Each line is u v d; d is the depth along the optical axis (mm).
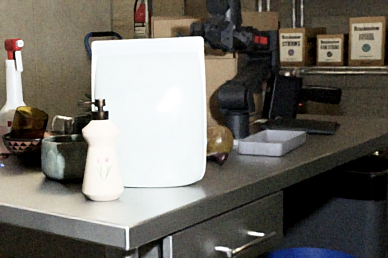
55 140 1492
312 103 4191
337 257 2168
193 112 1310
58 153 1394
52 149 1401
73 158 1389
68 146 1388
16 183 1427
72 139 1499
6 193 1341
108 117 1246
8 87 1768
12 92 1765
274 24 2214
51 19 4673
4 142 1635
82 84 4940
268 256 2164
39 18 4593
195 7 4642
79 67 4905
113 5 5093
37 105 4633
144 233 1112
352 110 4037
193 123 1313
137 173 1331
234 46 1650
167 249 1182
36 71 4604
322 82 4134
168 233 1162
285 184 1456
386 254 2120
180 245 1196
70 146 1387
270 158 1572
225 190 1289
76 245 1321
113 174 1241
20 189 1370
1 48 4375
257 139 1741
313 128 1889
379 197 2224
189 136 1314
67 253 1340
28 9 4516
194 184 1346
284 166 1477
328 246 2351
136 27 4833
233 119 1773
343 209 2298
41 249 1387
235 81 1789
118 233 1092
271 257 2179
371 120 2090
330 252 2183
